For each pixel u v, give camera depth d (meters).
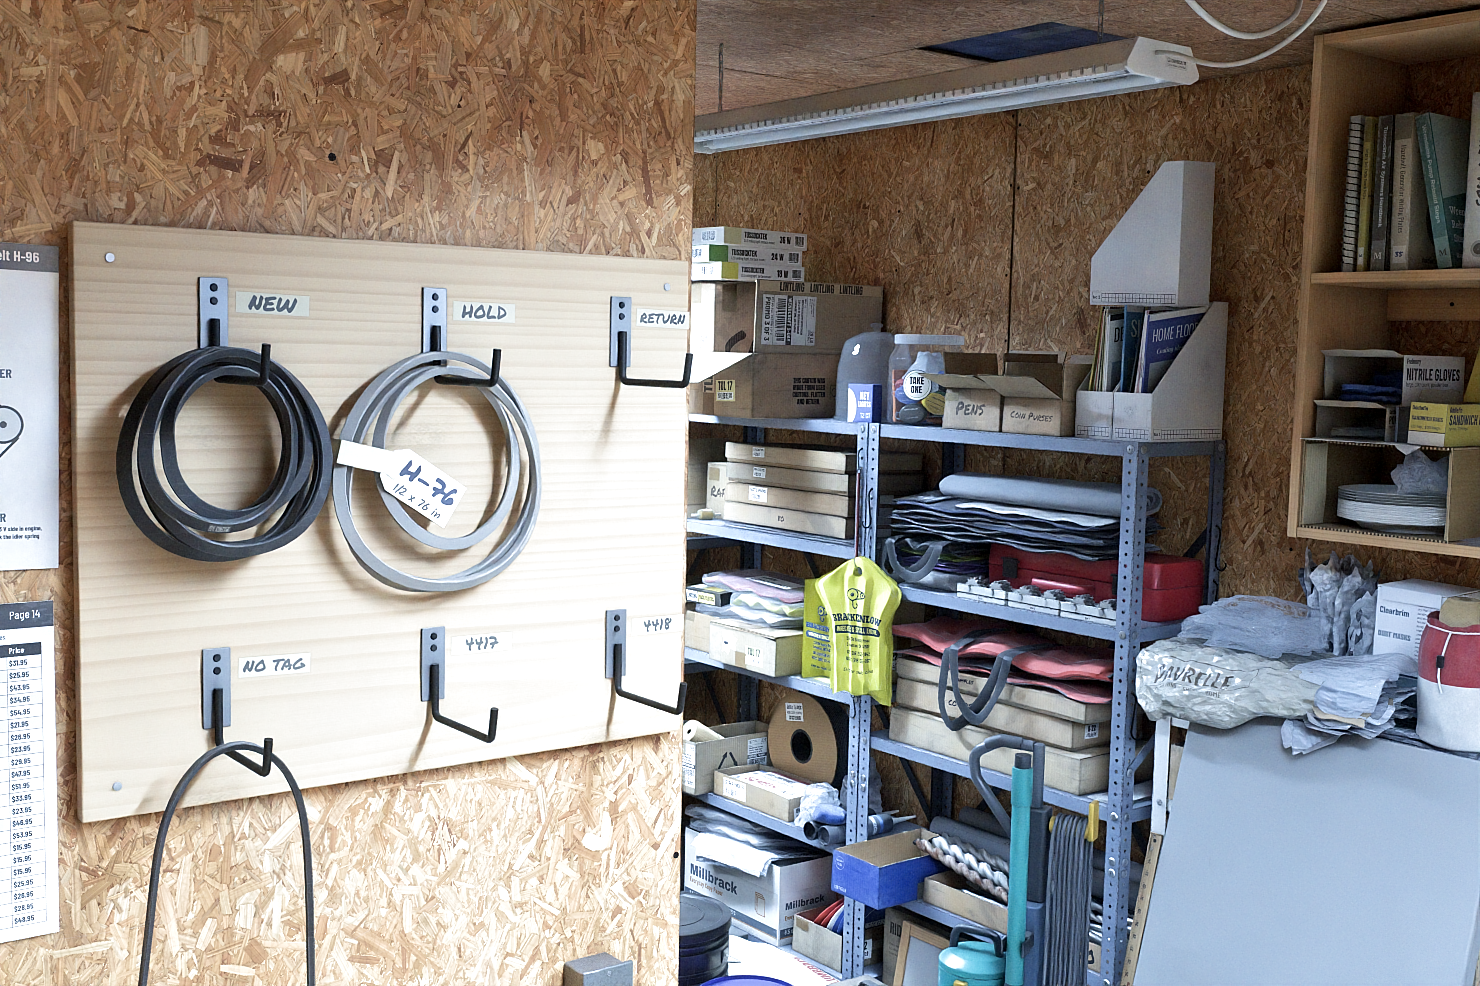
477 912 1.680
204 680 1.455
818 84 3.583
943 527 3.708
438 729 1.611
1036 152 3.793
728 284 4.134
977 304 3.965
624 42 1.698
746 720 4.747
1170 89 3.480
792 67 3.379
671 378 1.750
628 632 1.744
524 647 1.664
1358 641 3.080
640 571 1.747
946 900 3.717
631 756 1.785
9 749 1.375
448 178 1.586
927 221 4.094
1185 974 2.934
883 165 4.217
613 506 1.717
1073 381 3.399
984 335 3.951
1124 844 3.295
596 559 1.710
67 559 1.394
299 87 1.485
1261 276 3.317
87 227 1.362
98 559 1.391
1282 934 2.806
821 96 2.809
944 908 3.724
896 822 4.133
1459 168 2.783
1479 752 2.705
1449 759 2.650
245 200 1.463
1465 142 2.809
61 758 1.406
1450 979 2.567
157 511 1.364
